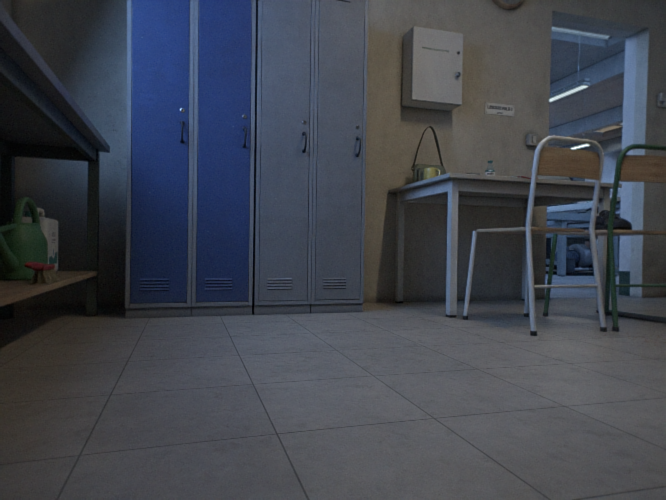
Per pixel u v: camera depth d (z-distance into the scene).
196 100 2.326
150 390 1.143
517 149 3.403
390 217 3.123
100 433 0.883
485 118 3.324
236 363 1.414
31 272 1.692
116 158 2.640
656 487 0.720
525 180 2.514
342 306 2.566
